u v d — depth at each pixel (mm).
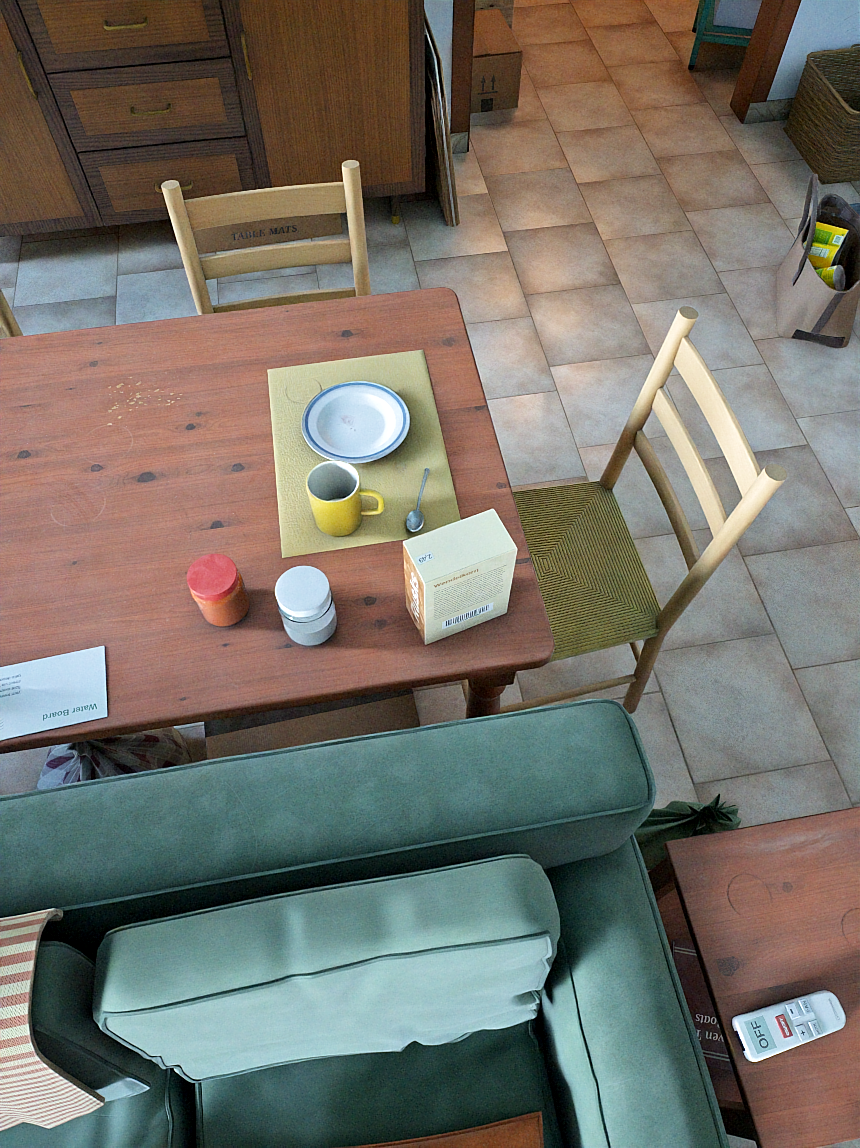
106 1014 809
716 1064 1340
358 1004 894
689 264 2705
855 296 2349
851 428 2331
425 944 820
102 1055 927
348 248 1641
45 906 929
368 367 1415
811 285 2349
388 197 2896
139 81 2230
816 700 1898
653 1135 975
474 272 2685
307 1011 881
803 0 2785
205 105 2312
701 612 2020
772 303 2605
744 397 2394
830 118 2810
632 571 1552
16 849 949
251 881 954
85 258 2725
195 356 1434
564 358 2478
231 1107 1116
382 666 1122
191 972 810
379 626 1154
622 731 1035
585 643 1476
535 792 987
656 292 2633
